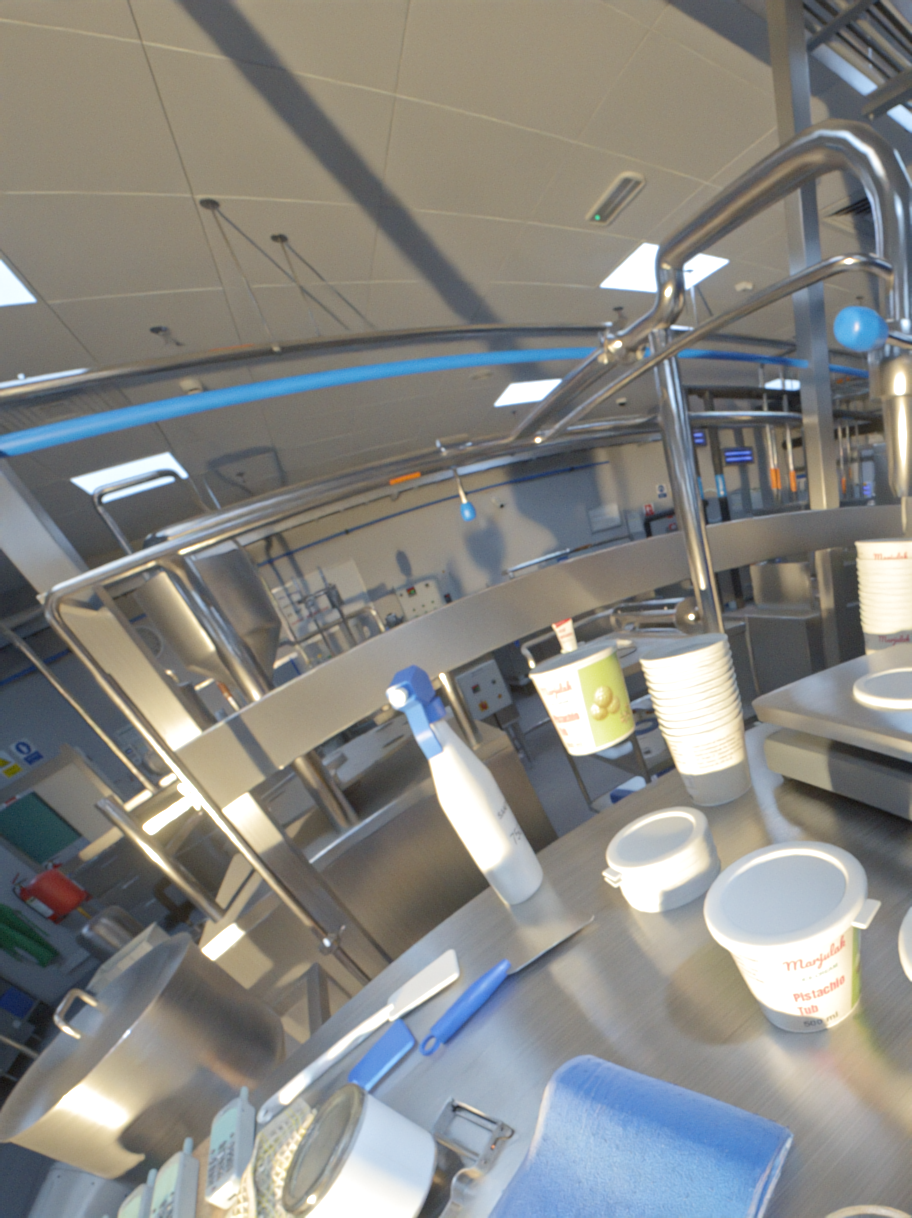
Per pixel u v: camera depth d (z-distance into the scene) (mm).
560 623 1349
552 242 870
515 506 3510
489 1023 383
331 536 2284
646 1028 378
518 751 3155
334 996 682
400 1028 368
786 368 3180
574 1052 364
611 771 2661
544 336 1562
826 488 1075
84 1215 618
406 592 3075
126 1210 194
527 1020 385
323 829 849
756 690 1667
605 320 1612
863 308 197
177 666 1770
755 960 305
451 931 469
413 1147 261
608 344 351
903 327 252
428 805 950
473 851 425
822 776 556
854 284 1730
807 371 818
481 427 2530
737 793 591
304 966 803
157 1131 281
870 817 553
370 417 1560
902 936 288
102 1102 223
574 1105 289
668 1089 311
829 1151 315
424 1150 271
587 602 811
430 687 331
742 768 579
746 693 2162
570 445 3499
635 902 460
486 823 414
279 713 449
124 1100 245
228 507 296
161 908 2086
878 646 771
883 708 496
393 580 2989
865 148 144
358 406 1385
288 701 453
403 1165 247
